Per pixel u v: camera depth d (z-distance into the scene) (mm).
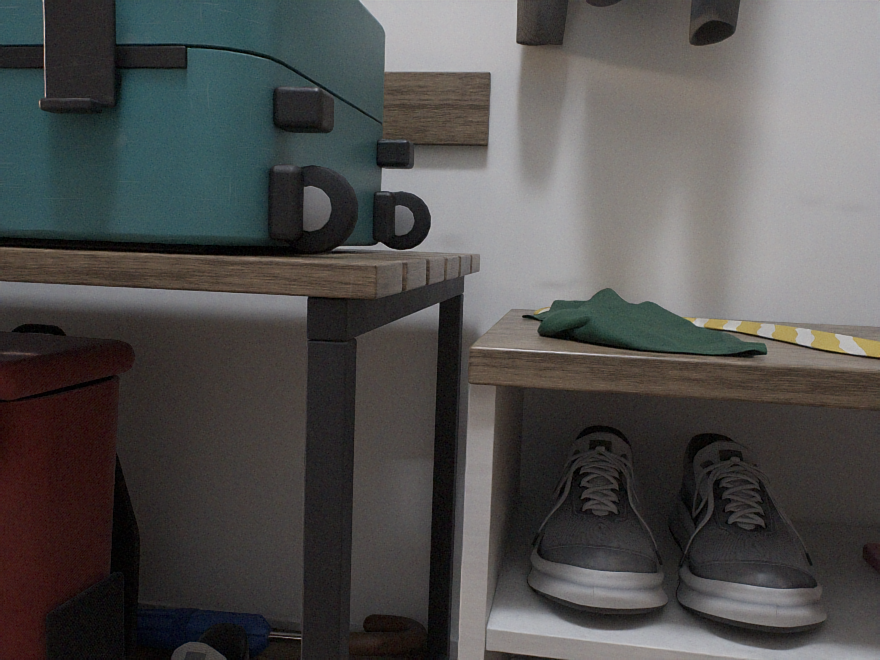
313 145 566
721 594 607
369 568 993
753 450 900
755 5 854
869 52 840
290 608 1017
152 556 1042
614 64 884
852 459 883
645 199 893
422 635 910
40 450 688
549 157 906
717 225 883
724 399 551
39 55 477
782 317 881
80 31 460
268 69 487
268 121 490
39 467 690
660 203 890
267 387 992
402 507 978
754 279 882
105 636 773
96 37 458
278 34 494
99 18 457
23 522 687
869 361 571
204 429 1012
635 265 902
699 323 768
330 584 474
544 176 909
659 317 679
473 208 926
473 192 924
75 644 731
